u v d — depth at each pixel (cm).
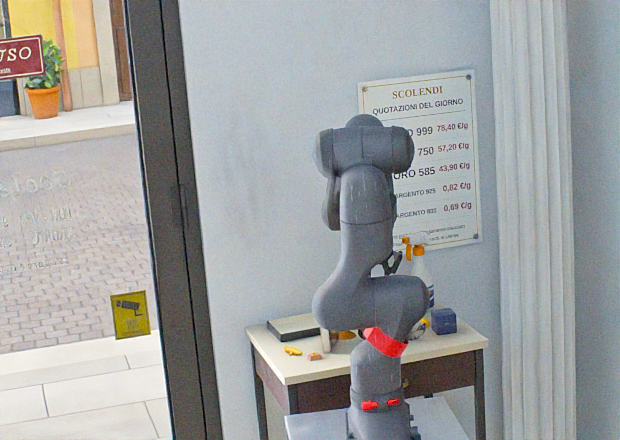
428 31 318.7
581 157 334.1
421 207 327.6
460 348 293.0
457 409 347.0
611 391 335.4
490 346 345.6
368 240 242.7
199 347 321.6
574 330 318.9
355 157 246.0
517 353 316.6
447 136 325.2
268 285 321.2
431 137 323.9
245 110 308.7
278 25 306.3
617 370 330.3
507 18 294.6
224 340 320.9
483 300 341.5
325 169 248.0
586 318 344.8
